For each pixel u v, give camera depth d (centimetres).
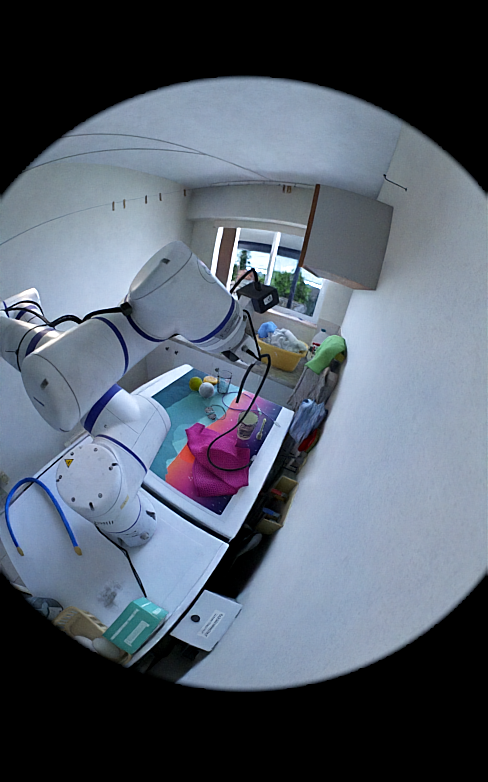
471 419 7.6
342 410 56.3
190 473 60.1
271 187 103.0
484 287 5.8
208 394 90.5
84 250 80.3
